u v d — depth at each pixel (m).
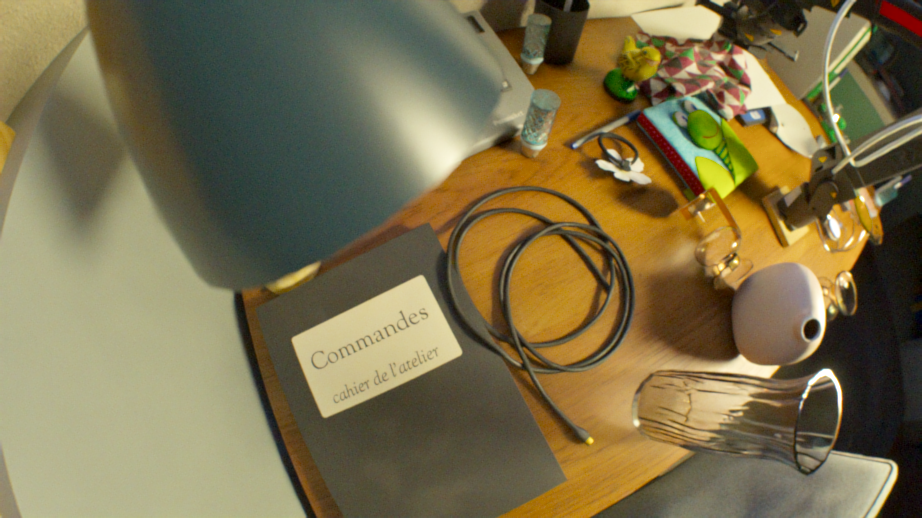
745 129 0.415
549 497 0.273
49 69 0.133
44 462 0.057
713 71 0.369
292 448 0.291
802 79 0.418
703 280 0.337
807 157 0.405
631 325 0.325
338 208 0.062
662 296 0.333
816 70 0.367
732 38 0.286
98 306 0.148
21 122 0.106
